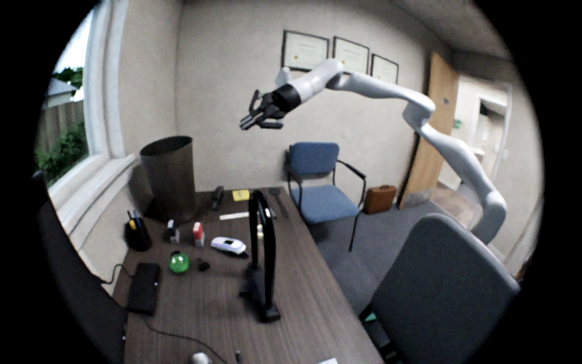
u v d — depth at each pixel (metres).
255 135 1.416
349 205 1.384
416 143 1.987
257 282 0.432
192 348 0.263
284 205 0.839
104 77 0.355
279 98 0.463
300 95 0.463
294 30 1.114
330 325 0.362
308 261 0.559
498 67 0.869
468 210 2.192
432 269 0.316
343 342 0.316
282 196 0.907
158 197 0.559
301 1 0.999
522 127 0.769
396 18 1.194
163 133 0.934
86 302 0.110
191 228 0.635
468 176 0.373
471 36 0.872
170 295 0.376
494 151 3.484
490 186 0.339
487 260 0.181
